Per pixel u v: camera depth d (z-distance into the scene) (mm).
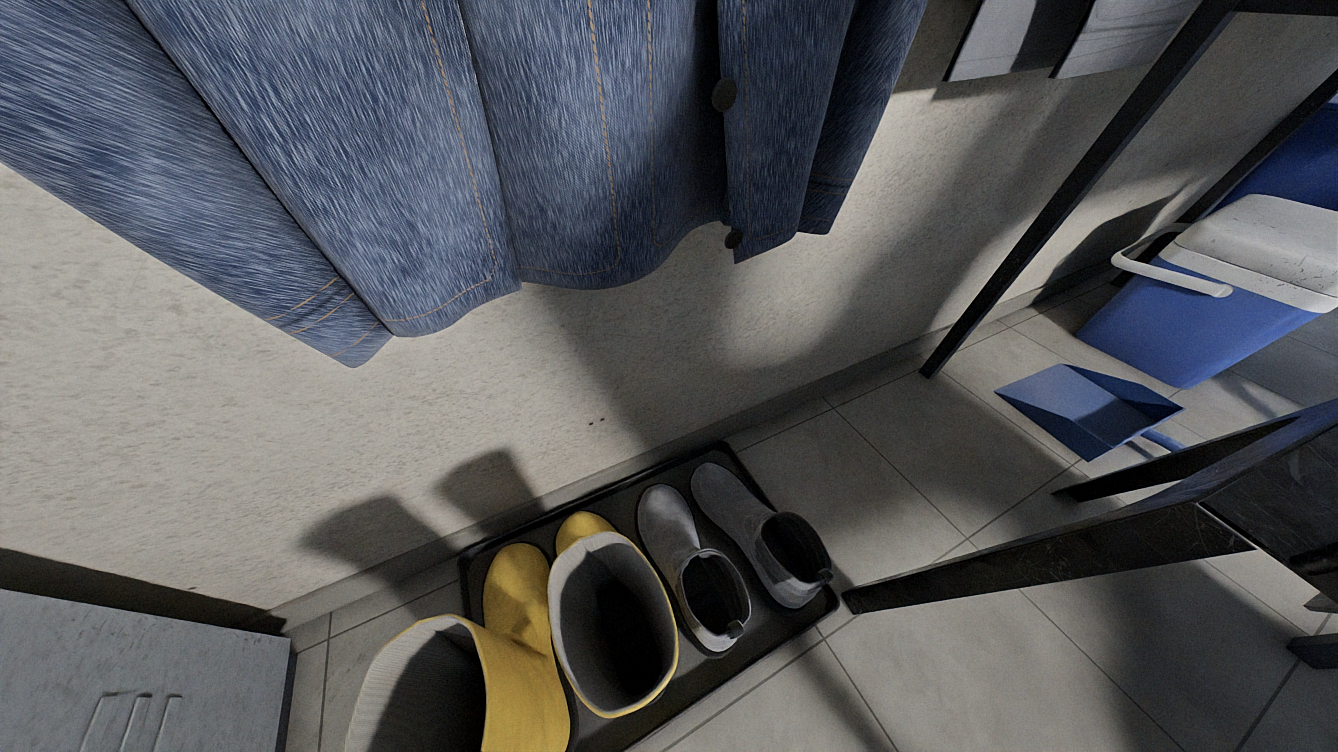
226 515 394
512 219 256
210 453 342
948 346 859
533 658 417
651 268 304
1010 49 356
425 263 229
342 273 205
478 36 177
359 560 547
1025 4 329
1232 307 798
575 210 241
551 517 670
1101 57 362
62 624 312
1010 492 728
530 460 567
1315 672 541
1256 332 784
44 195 205
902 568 633
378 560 567
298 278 196
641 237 275
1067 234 917
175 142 150
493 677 265
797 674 536
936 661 547
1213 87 732
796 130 261
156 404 296
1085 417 851
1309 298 718
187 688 378
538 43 176
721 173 327
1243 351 812
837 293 632
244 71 146
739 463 745
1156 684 531
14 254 214
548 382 472
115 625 343
